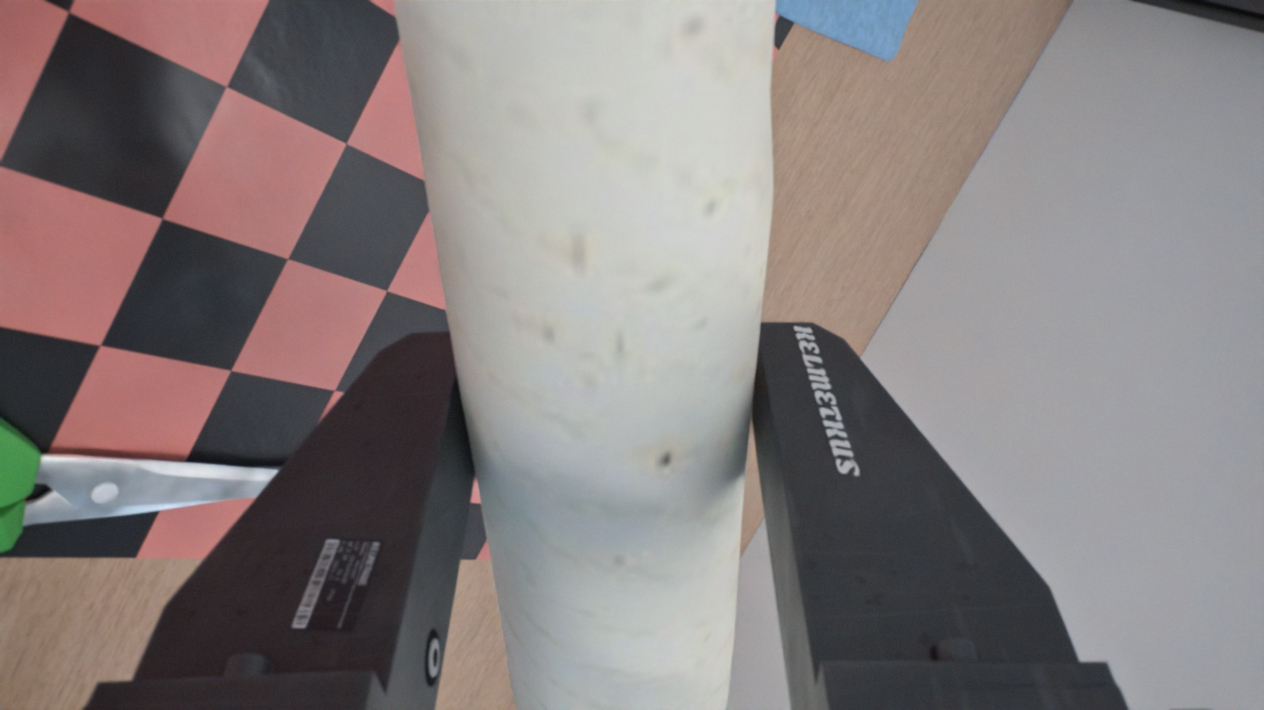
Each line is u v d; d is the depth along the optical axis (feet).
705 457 0.499
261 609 0.411
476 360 0.462
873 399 0.497
